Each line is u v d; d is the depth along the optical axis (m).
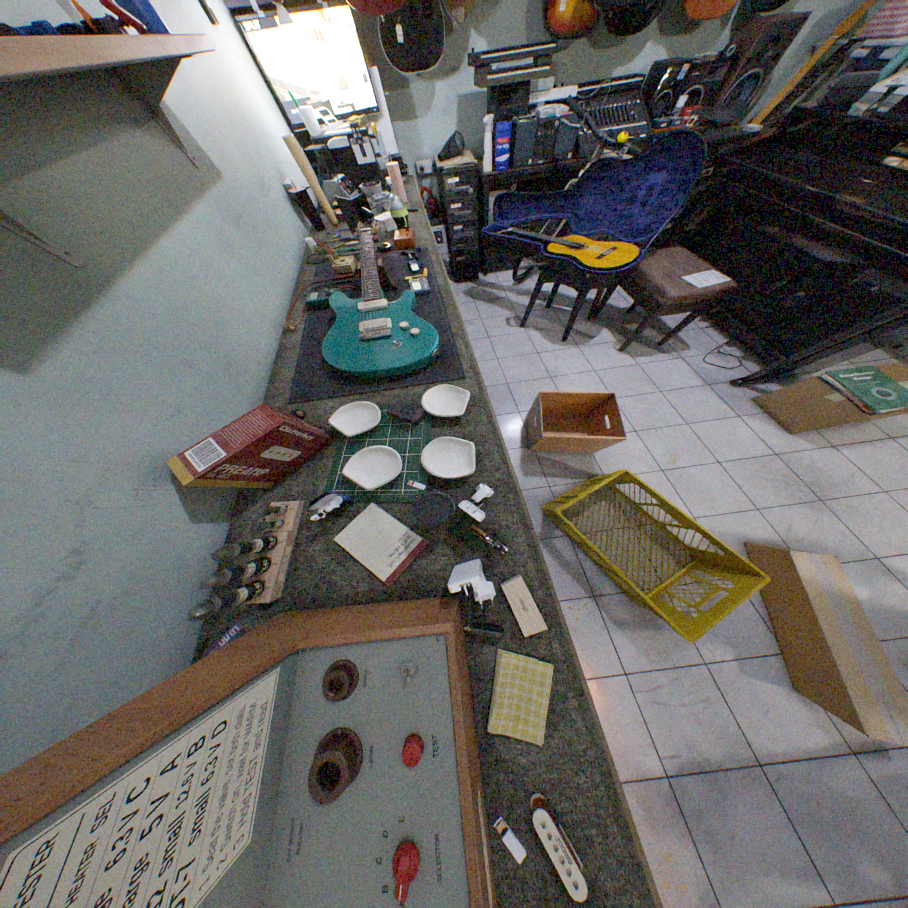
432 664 0.268
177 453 0.403
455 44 1.235
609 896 0.234
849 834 0.646
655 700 0.796
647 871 0.241
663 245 1.589
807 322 1.221
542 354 1.619
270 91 1.086
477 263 1.980
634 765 0.733
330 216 1.072
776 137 1.125
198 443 0.379
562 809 0.262
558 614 0.348
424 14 1.077
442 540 0.407
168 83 0.479
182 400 0.430
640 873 0.239
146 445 0.367
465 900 0.195
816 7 1.275
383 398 0.574
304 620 0.329
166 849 0.168
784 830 0.657
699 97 1.421
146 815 0.165
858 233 0.862
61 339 0.311
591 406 1.185
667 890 0.628
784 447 1.175
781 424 1.225
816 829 0.654
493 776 0.277
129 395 0.362
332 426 0.545
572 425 1.324
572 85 1.306
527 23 1.207
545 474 1.207
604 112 1.396
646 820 0.683
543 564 0.380
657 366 1.488
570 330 1.570
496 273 2.163
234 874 0.193
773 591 0.871
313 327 0.733
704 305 1.227
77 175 0.367
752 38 1.240
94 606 0.285
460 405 0.524
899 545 0.947
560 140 1.376
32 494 0.264
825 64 1.354
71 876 0.138
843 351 1.092
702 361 1.478
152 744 0.176
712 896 0.618
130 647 0.303
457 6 1.093
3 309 0.275
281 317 0.760
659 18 1.243
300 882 0.206
